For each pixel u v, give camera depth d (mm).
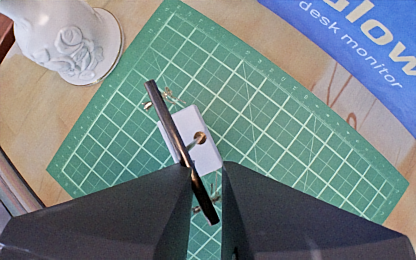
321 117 187
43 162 249
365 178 174
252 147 200
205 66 213
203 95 212
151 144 220
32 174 252
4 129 265
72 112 243
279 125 196
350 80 185
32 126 255
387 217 167
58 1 163
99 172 230
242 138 202
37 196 248
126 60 229
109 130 230
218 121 208
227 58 209
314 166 186
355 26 132
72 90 245
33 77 257
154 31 225
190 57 216
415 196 160
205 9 218
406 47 105
